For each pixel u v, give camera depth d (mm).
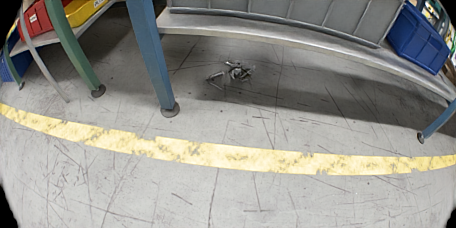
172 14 411
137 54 773
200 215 451
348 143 604
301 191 504
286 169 539
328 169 546
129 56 763
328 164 555
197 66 748
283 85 728
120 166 498
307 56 856
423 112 755
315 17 389
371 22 361
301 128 624
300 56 849
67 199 410
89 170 475
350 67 856
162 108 613
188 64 752
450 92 428
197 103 646
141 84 676
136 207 441
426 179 524
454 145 647
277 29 402
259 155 558
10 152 416
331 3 347
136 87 666
